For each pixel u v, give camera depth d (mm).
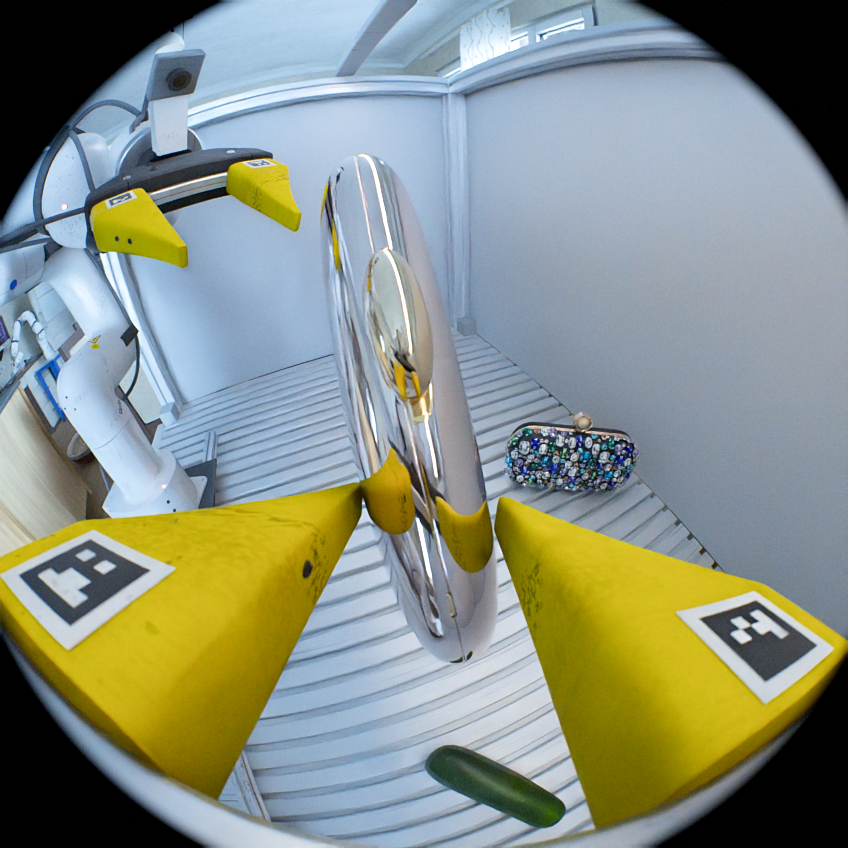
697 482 357
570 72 257
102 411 265
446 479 69
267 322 676
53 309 1904
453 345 86
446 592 70
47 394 1815
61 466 1124
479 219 639
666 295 329
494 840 136
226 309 614
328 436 572
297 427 596
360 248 71
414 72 2113
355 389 73
